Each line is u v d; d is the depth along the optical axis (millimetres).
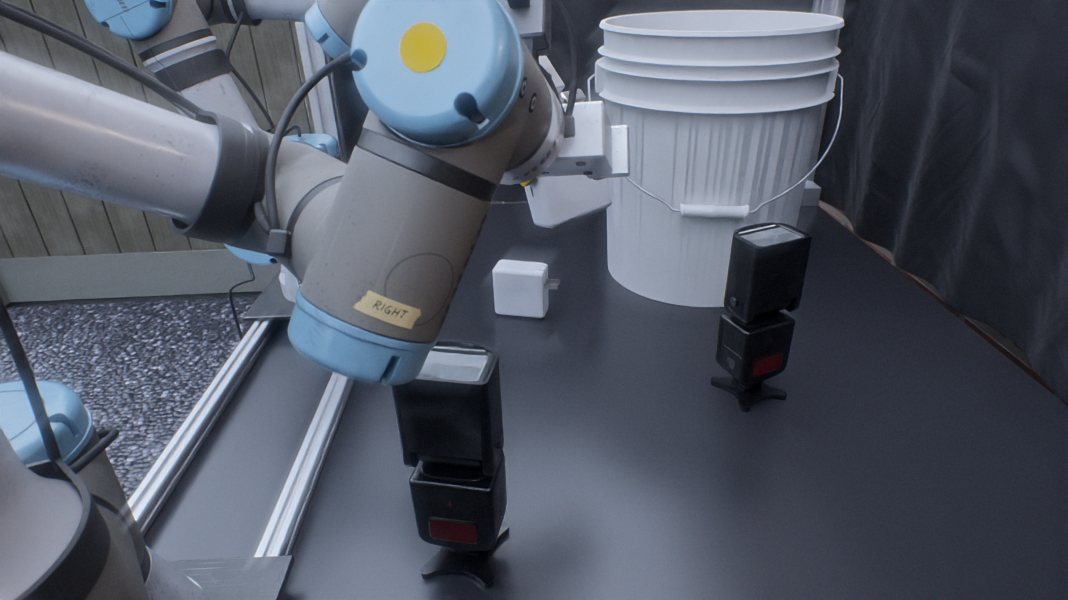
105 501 321
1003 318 796
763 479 591
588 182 574
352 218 255
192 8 637
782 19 914
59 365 2297
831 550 519
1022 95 733
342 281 255
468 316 875
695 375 739
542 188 555
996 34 781
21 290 2708
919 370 736
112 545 259
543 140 321
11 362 2323
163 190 292
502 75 230
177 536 550
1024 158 740
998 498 563
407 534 545
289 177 313
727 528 542
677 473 600
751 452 623
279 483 603
